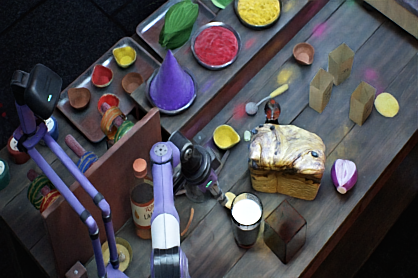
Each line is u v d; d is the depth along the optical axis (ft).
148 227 6.163
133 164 5.833
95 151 6.788
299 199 6.461
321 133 6.844
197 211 6.418
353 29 7.547
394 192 8.681
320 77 6.999
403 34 7.496
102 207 5.316
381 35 7.495
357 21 7.607
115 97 7.014
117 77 7.247
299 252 6.181
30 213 6.444
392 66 7.268
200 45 6.959
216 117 6.971
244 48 7.040
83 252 6.066
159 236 4.575
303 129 6.305
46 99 5.124
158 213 4.649
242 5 7.238
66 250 5.865
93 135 6.870
